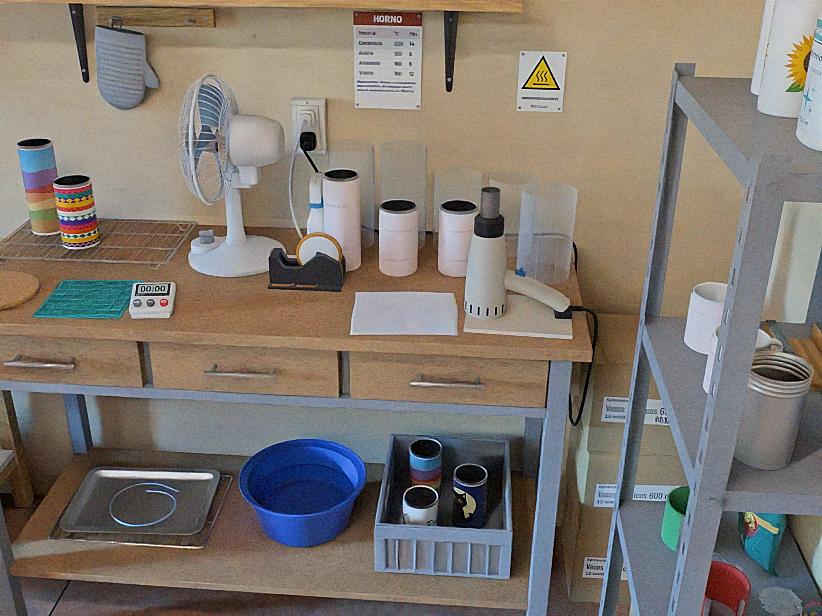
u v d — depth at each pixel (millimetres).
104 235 2041
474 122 2017
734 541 1659
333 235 1889
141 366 1755
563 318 1715
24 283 1831
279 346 1669
